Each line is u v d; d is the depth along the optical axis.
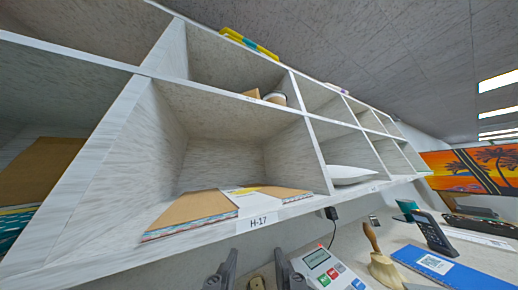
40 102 0.191
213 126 0.326
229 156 0.431
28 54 0.119
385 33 0.910
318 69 1.209
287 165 0.334
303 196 0.195
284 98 0.317
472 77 1.449
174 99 0.202
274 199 0.166
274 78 0.416
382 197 0.806
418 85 1.545
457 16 0.828
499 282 0.246
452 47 1.052
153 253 0.089
